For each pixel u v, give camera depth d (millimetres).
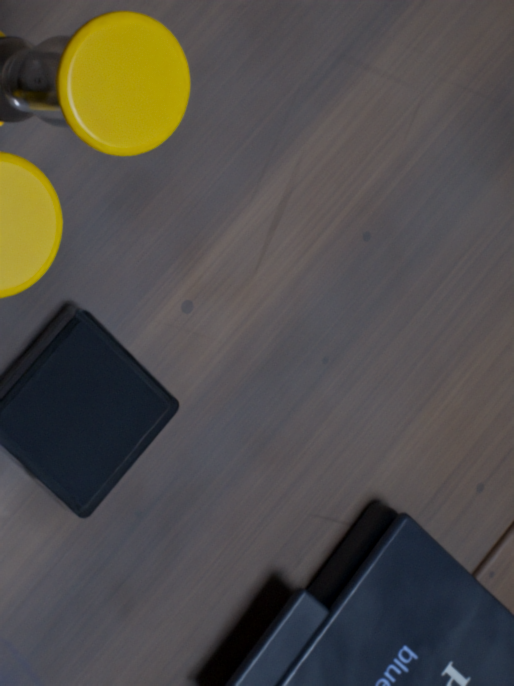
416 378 532
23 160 362
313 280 511
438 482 540
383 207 519
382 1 509
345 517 527
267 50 495
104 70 367
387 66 513
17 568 480
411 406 532
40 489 480
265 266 503
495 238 538
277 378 510
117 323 485
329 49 504
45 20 464
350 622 509
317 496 521
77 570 489
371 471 529
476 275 537
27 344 473
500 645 535
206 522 505
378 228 519
